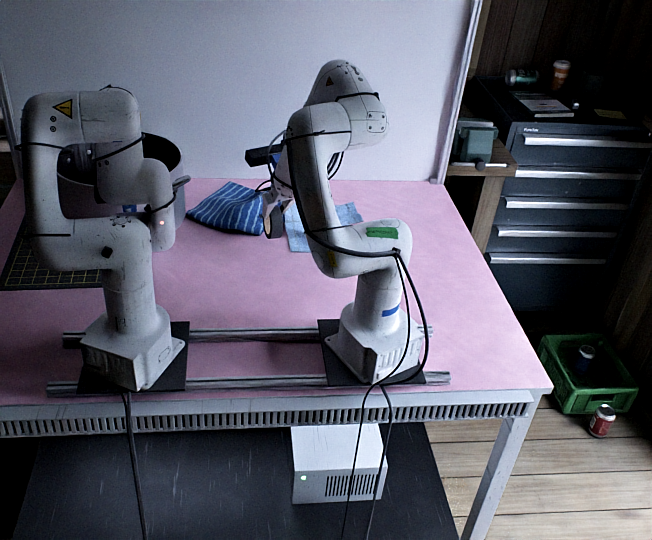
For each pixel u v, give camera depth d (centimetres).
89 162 158.6
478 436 227.3
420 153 179.1
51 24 148.6
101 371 108.9
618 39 248.4
